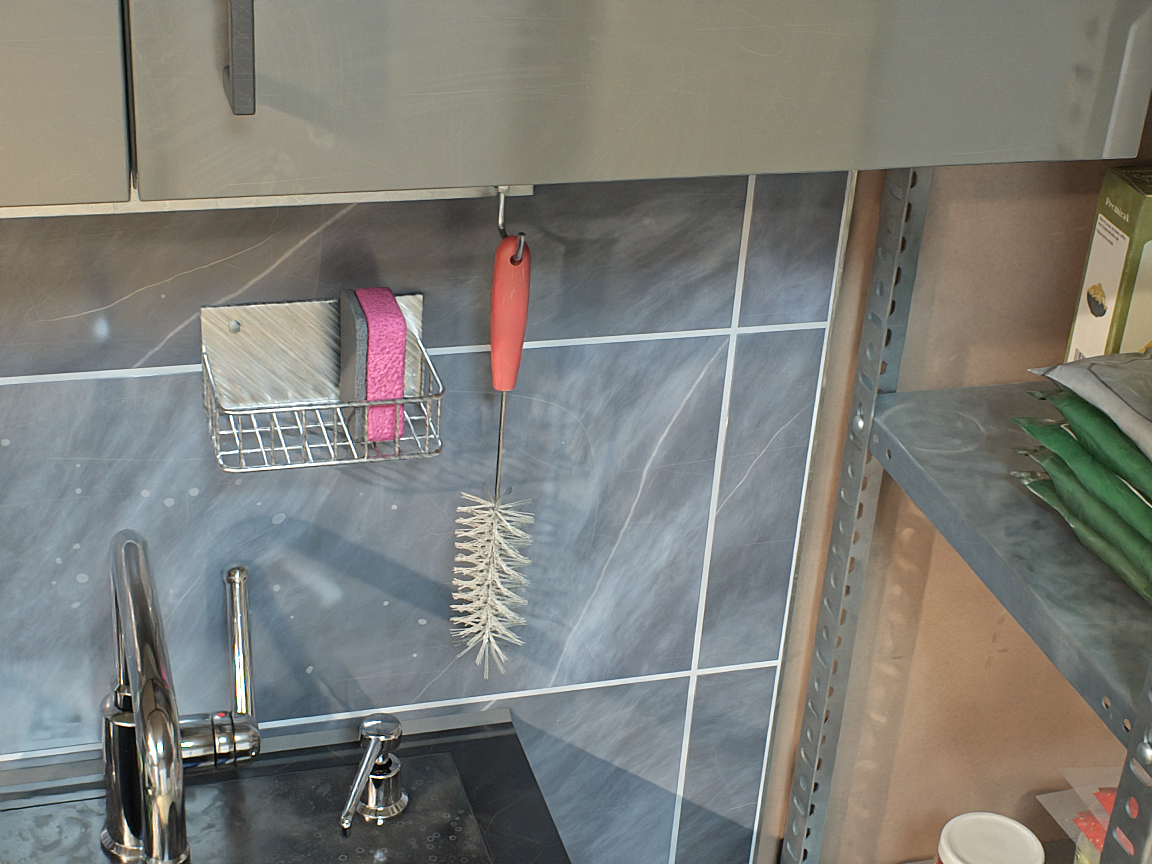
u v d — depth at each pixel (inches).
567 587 56.46
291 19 32.55
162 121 32.77
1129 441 46.49
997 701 64.51
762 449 56.06
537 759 59.37
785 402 55.47
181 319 48.74
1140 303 52.53
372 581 54.35
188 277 48.24
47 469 49.72
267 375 50.04
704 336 53.58
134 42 31.98
